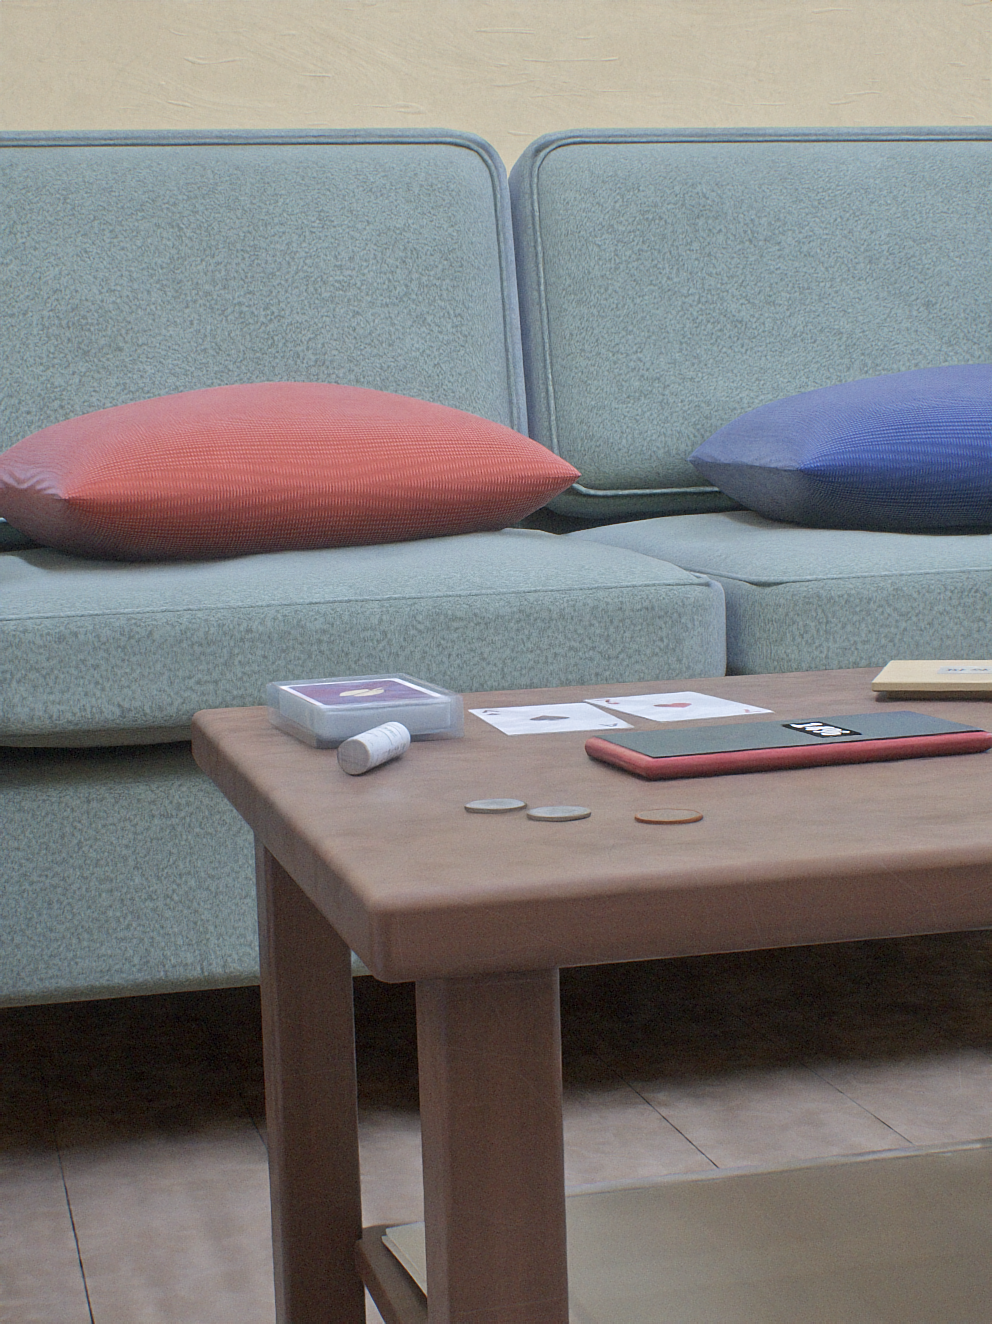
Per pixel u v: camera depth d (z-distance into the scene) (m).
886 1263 1.038
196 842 1.649
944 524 1.902
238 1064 1.963
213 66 2.422
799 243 2.287
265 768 0.953
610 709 1.097
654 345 2.251
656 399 2.249
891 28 2.593
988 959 2.235
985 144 2.367
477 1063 0.736
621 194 2.255
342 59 2.453
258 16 2.428
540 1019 0.740
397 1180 1.656
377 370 2.177
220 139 2.197
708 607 1.697
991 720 1.020
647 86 2.534
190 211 2.149
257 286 2.158
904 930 0.741
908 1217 1.095
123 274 2.128
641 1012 2.086
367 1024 2.076
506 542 1.768
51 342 2.113
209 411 1.771
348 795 0.880
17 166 2.126
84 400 2.115
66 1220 1.595
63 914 1.632
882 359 2.287
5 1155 1.740
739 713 1.065
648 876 0.720
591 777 0.903
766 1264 1.042
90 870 1.633
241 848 1.657
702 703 1.103
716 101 2.554
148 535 1.709
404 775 0.923
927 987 2.139
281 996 1.110
